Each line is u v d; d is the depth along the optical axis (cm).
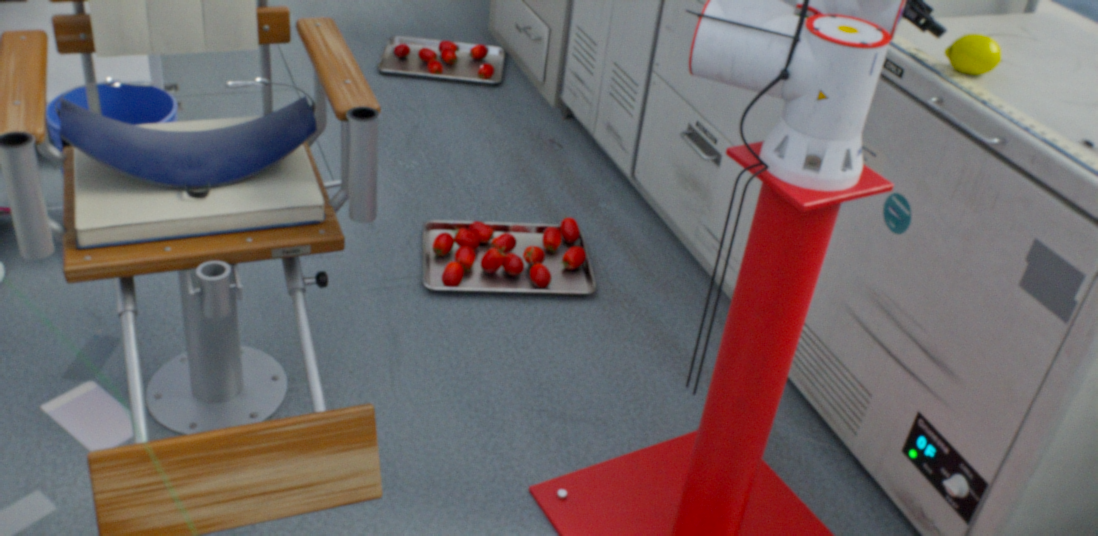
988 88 182.1
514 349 242.7
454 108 347.2
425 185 302.5
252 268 259.9
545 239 276.6
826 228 151.9
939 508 195.9
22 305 239.2
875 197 202.2
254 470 166.2
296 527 192.6
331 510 196.8
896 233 197.7
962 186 180.2
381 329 244.2
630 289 267.8
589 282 266.5
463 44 388.3
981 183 175.9
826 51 136.8
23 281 246.7
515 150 326.1
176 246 176.8
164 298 246.3
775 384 168.6
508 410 224.8
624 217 297.9
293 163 195.3
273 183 188.5
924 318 193.3
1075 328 161.4
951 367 188.2
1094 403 167.6
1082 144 165.9
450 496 202.5
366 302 252.5
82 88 253.8
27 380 218.6
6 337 229.4
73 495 193.9
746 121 242.1
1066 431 169.6
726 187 254.2
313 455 169.3
